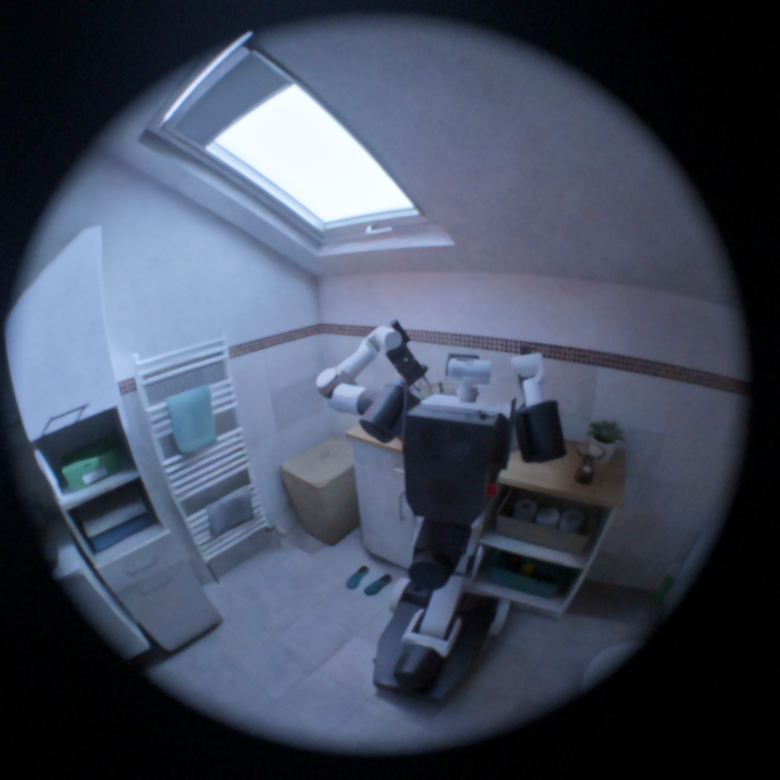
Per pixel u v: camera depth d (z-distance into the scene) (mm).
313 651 1247
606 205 719
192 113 755
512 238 1104
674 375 997
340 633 1369
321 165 1117
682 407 993
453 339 1626
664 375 1031
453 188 939
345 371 1200
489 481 809
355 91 608
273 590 1642
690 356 930
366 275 1825
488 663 1098
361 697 982
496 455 804
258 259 1686
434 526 863
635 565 1238
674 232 637
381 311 1838
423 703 928
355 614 1495
